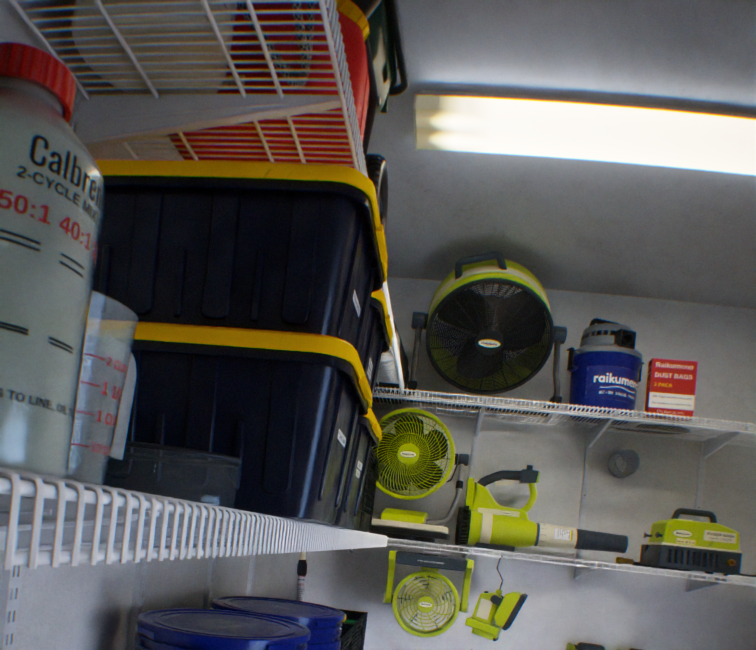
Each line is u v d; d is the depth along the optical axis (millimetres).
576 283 2600
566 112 1499
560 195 1963
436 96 1539
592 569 2366
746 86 1371
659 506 2621
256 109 809
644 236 2139
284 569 2512
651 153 1592
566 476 2671
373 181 1185
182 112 820
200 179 688
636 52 1332
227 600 1430
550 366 2687
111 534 319
